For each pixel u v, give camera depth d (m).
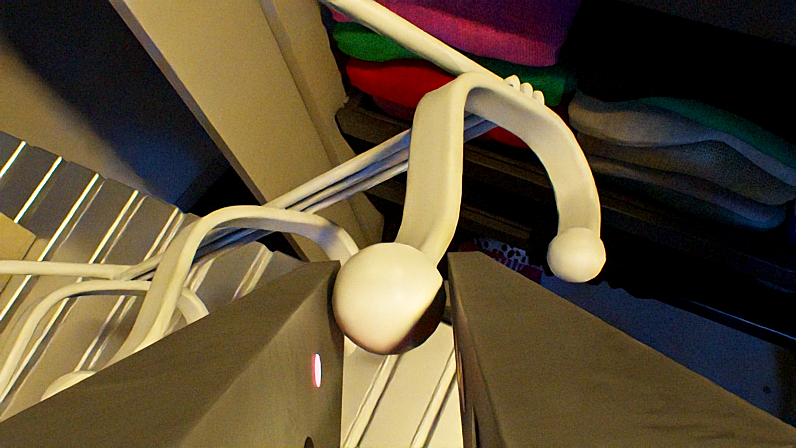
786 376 1.156
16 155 0.553
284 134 0.724
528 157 0.750
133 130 1.214
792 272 0.638
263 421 0.068
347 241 0.261
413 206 0.138
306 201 0.238
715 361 1.180
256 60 0.622
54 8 0.959
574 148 0.211
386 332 0.106
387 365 0.460
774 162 0.558
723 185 0.600
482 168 0.727
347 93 0.792
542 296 0.087
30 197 0.534
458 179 0.136
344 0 0.137
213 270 0.490
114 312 0.488
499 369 0.058
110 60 1.087
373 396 0.453
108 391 0.060
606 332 0.068
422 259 0.111
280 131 0.713
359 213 1.003
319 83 0.717
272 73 0.657
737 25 0.406
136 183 1.298
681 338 1.202
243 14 0.578
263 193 0.727
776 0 0.378
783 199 0.592
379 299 0.105
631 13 0.509
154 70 1.175
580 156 0.212
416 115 0.157
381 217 1.093
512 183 0.728
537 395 0.051
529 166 0.715
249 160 0.674
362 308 0.106
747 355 1.177
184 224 0.508
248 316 0.087
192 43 0.529
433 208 0.133
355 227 1.049
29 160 0.548
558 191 0.216
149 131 1.248
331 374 0.115
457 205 0.132
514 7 0.547
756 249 0.649
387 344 0.107
